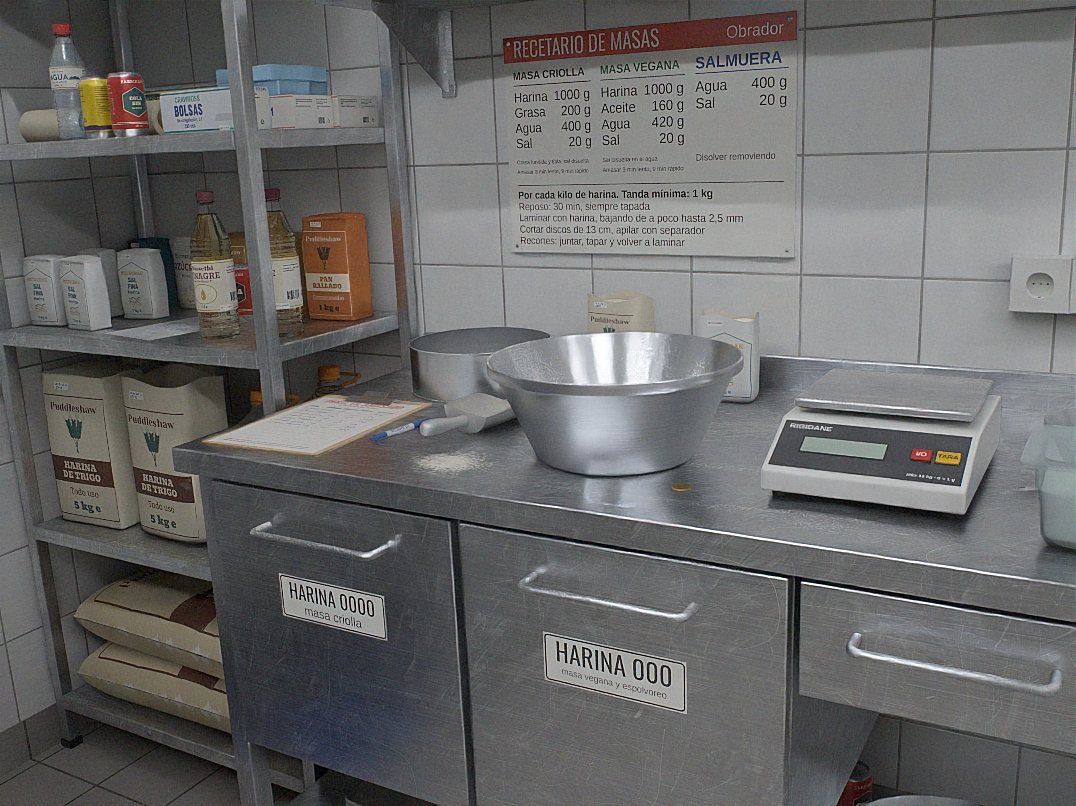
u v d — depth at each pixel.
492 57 2.004
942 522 1.210
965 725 1.124
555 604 1.357
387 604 1.504
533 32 1.950
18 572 2.369
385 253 2.237
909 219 1.699
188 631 2.200
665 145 1.866
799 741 1.290
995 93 1.595
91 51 2.415
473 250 2.126
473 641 1.440
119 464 2.258
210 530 1.689
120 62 2.441
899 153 1.683
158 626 2.249
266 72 1.926
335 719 1.615
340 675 1.587
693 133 1.836
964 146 1.634
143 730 2.302
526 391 1.384
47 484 2.415
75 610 2.509
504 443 1.598
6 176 2.262
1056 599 1.044
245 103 1.752
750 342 1.743
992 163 1.619
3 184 2.258
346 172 2.239
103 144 1.934
